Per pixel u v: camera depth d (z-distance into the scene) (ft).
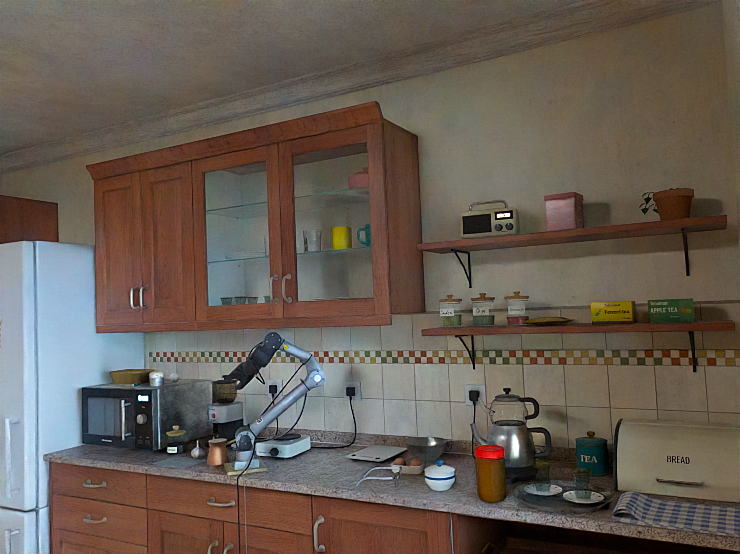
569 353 7.461
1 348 9.341
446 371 8.217
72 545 8.926
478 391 7.936
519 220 7.827
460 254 8.195
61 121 10.811
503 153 7.952
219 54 8.296
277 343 7.796
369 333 8.793
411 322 8.482
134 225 9.655
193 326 9.004
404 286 7.876
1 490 9.235
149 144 11.095
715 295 6.768
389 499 6.377
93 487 8.527
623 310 6.665
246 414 9.828
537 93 7.763
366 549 6.606
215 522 7.622
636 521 5.324
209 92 9.685
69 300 9.749
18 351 9.138
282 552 7.132
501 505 5.918
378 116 7.566
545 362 7.595
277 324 8.275
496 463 6.016
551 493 6.143
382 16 7.409
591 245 7.401
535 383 7.647
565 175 7.569
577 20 7.433
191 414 9.474
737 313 6.641
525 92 7.836
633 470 6.177
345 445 8.812
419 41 8.146
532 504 5.763
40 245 9.388
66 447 9.555
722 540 4.952
